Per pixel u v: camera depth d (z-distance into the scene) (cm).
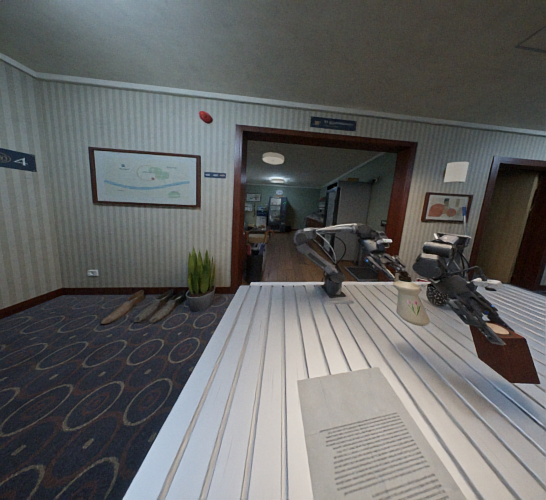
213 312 114.6
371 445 22.0
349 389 28.9
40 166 111.0
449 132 140.8
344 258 245.5
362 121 132.1
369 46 78.9
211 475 19.4
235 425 23.4
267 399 26.8
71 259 124.5
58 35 80.5
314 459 20.6
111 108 113.7
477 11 63.7
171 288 134.6
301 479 19.0
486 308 34.2
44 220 114.7
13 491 41.4
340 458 20.8
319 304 54.7
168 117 117.9
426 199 145.1
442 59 83.8
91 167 115.2
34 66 100.1
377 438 22.8
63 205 119.0
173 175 122.5
